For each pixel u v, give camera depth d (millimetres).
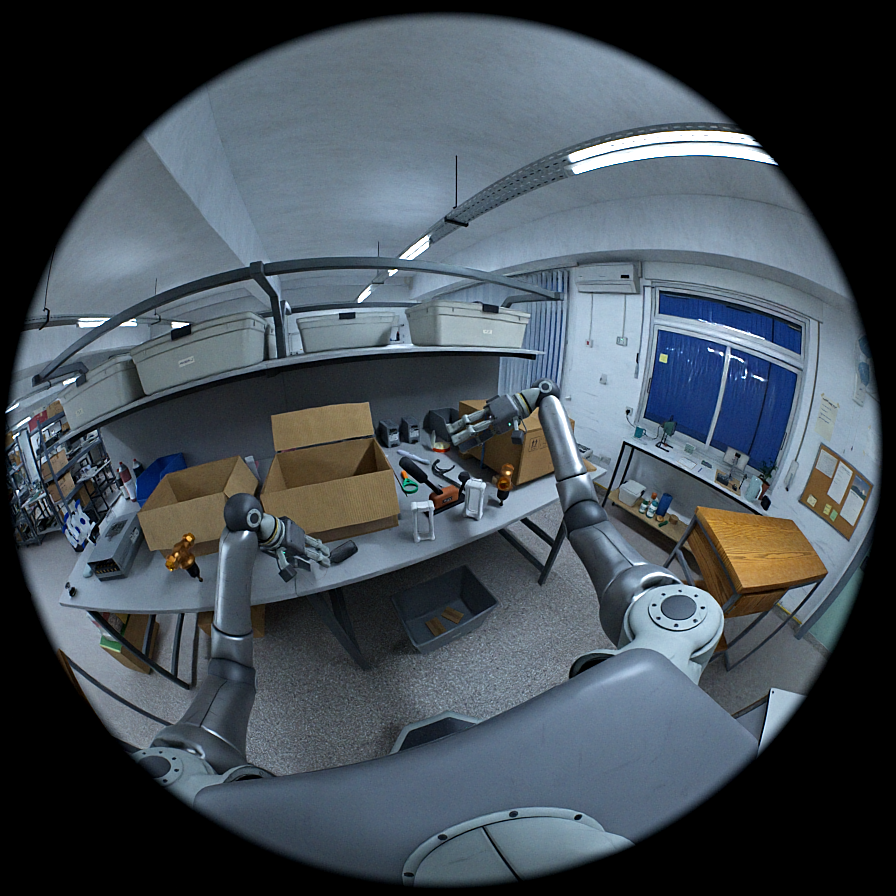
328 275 4149
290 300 4147
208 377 577
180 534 420
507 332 1112
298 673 866
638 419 1991
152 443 710
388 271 2538
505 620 1301
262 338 850
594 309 2075
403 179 1312
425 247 1701
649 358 1733
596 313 2072
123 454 592
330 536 643
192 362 539
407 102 410
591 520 404
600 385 2285
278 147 524
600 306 2001
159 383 482
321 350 1185
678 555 792
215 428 912
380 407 1330
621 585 204
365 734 628
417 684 929
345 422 824
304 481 803
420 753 53
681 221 736
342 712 719
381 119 538
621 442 2190
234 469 620
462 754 50
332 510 589
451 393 1509
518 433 525
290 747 440
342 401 1215
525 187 764
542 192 1366
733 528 551
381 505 641
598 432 2430
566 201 1416
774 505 724
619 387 2087
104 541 259
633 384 1938
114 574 238
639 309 1639
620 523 2039
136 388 467
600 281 1751
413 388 1379
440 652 1116
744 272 564
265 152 515
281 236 1938
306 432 769
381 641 1159
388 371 1272
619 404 2131
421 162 1076
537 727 58
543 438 858
